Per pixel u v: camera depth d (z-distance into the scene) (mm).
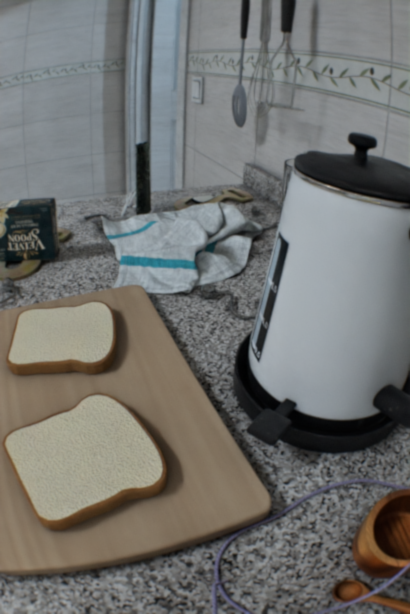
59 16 1694
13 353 378
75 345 396
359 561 227
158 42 1850
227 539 262
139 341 428
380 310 277
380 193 243
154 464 286
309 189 273
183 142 1335
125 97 2069
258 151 902
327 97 638
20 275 555
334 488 300
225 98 998
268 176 853
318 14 576
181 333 469
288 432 332
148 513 262
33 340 398
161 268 572
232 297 522
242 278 580
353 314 281
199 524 257
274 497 295
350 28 520
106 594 209
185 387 375
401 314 283
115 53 1978
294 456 330
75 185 2319
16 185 2163
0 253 573
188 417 344
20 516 241
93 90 2056
